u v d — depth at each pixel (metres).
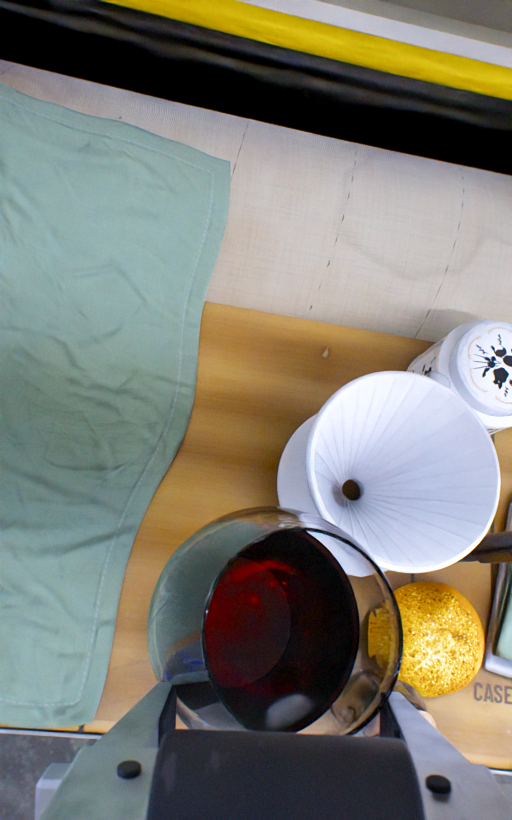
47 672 0.432
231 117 0.541
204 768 0.145
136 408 0.483
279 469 0.453
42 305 0.489
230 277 0.508
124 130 0.491
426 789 0.172
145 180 0.487
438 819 0.159
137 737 0.231
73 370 0.482
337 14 0.493
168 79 0.611
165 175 0.489
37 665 0.432
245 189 0.499
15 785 1.226
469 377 0.454
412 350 0.537
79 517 0.457
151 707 0.255
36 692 0.428
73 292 0.494
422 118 0.627
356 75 0.576
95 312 0.495
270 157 0.512
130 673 0.441
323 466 0.408
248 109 0.631
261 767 0.145
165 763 0.146
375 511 0.452
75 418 0.474
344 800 0.139
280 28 0.455
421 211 0.522
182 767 0.145
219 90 0.617
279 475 0.452
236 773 0.144
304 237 0.505
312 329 0.525
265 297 0.517
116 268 0.497
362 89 0.598
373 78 0.576
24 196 0.476
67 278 0.494
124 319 0.498
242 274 0.507
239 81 0.607
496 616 0.486
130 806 0.162
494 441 0.530
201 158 0.496
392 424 0.435
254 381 0.506
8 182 0.473
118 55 0.594
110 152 0.485
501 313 0.536
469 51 0.509
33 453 0.463
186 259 0.499
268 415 0.501
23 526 0.449
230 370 0.504
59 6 0.549
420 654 0.443
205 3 0.447
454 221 0.525
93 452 0.470
